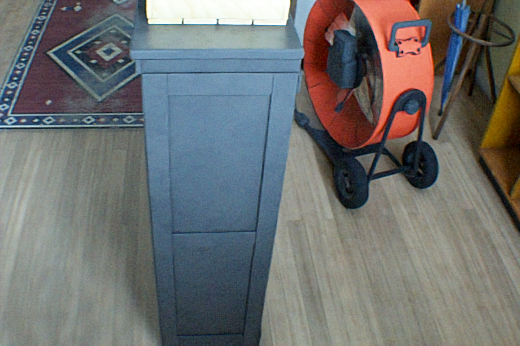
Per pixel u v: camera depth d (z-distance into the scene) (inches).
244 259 54.08
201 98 42.01
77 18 133.00
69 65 115.40
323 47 99.97
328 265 77.01
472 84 111.64
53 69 113.85
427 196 89.31
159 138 43.64
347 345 66.31
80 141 95.90
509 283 74.44
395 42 76.03
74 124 99.34
